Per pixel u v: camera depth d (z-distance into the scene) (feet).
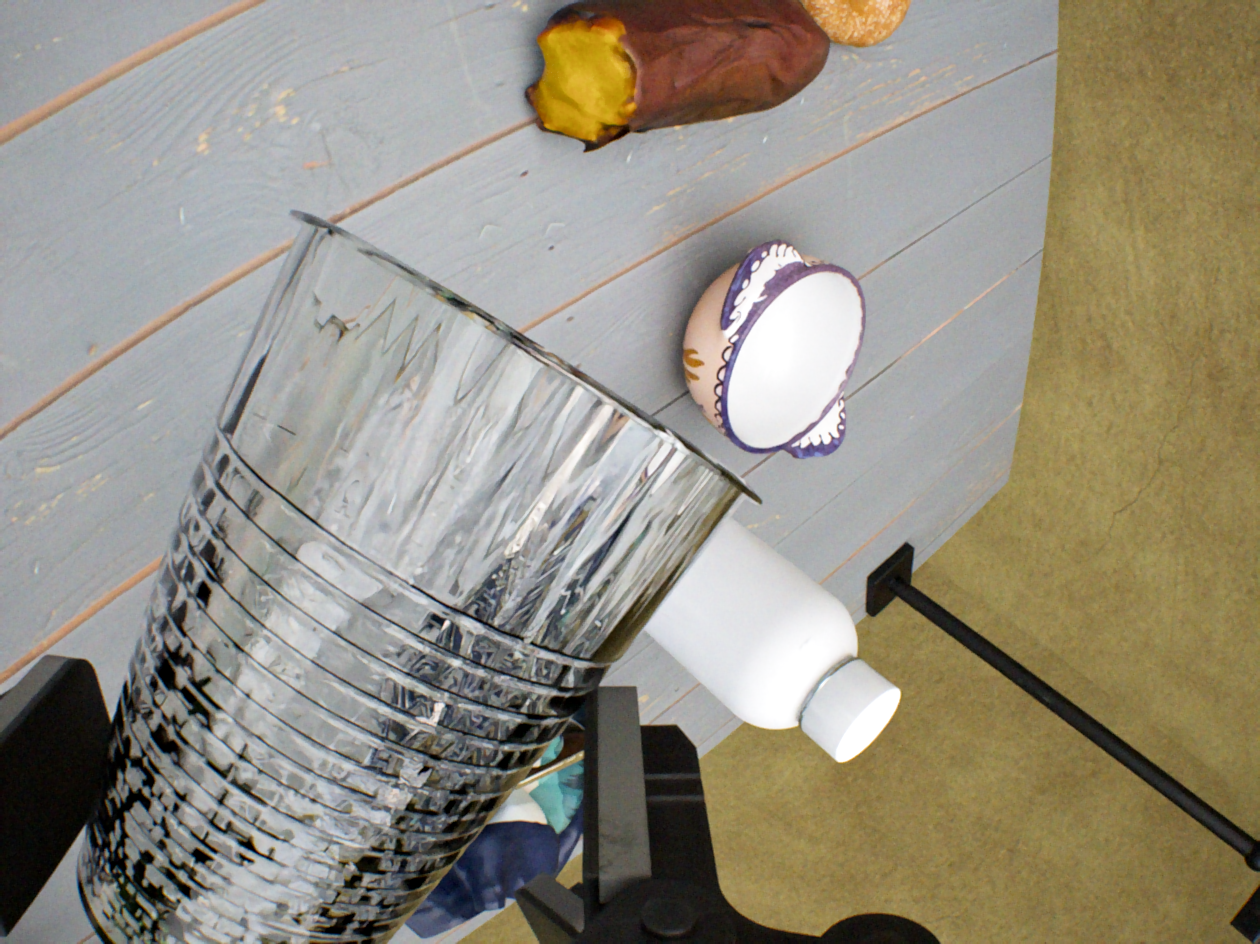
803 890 3.650
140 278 0.952
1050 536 3.728
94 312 0.929
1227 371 2.454
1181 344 2.569
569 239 1.360
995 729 3.985
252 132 0.957
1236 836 1.907
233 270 1.034
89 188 0.851
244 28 0.878
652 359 1.616
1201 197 2.191
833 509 2.349
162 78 0.845
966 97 1.832
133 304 0.961
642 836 0.274
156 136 0.877
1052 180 2.650
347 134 1.042
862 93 1.610
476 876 1.506
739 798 4.036
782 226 1.659
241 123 0.941
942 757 3.954
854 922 0.230
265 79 0.931
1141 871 3.285
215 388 1.096
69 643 1.101
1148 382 2.787
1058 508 3.581
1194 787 3.476
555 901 0.456
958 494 2.889
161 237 0.946
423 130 1.108
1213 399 2.565
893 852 3.683
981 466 2.908
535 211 1.293
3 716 0.296
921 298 2.116
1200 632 3.174
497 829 1.541
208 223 0.979
